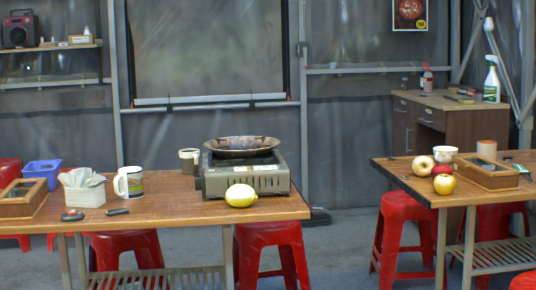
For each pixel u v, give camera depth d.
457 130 3.119
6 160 3.546
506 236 3.049
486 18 3.292
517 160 2.296
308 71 3.873
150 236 2.467
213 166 1.954
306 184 4.009
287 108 3.976
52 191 2.009
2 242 3.611
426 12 3.829
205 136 3.946
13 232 1.634
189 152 2.190
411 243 3.466
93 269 2.632
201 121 3.923
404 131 3.740
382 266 2.767
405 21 3.823
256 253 2.436
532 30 3.001
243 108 3.944
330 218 3.834
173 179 2.157
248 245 2.447
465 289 2.075
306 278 2.518
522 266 2.093
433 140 3.570
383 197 2.838
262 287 2.931
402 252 3.067
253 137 2.183
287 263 2.798
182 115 3.895
